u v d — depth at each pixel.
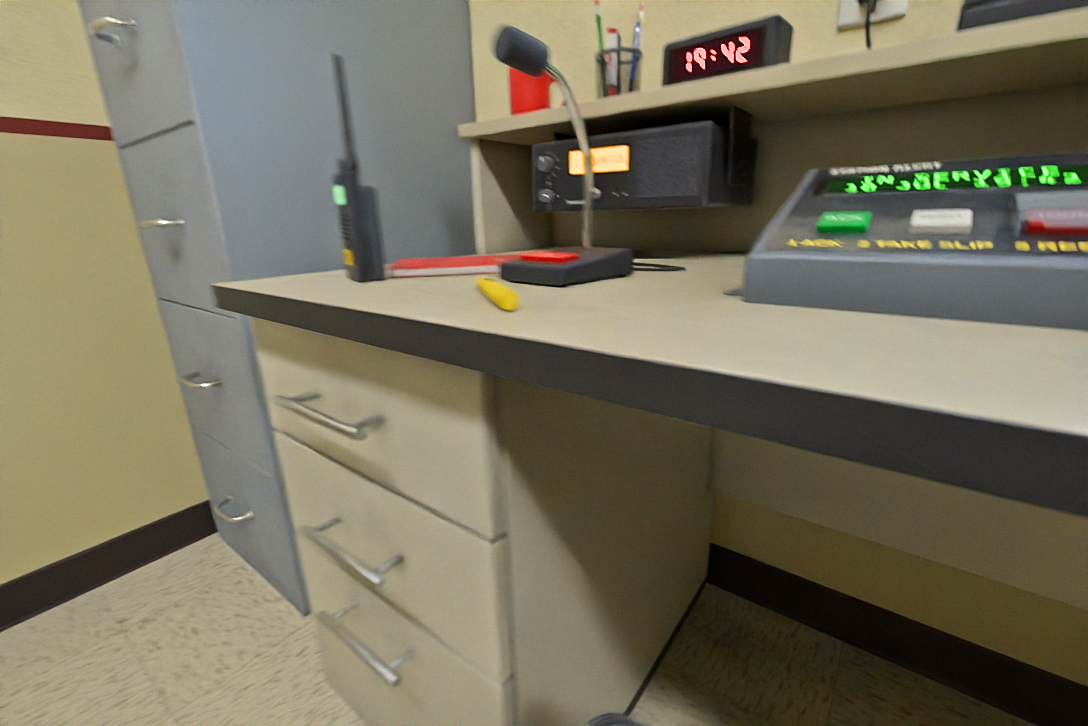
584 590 0.602
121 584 1.153
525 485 0.461
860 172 0.494
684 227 0.926
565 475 0.518
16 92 0.927
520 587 0.484
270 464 0.936
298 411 0.522
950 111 0.663
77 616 1.062
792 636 0.967
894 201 0.415
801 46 0.765
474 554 0.462
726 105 0.666
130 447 1.160
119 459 1.147
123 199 1.076
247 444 0.988
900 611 0.885
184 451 1.251
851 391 0.206
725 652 0.936
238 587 1.134
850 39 0.726
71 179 1.006
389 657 0.646
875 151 0.723
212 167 0.776
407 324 0.380
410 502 0.513
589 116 0.723
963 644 0.831
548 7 1.008
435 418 0.445
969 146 0.660
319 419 0.496
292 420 0.646
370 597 0.635
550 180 0.796
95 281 1.061
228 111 0.781
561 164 0.776
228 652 0.964
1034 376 0.217
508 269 0.555
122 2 0.814
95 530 1.133
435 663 0.568
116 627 1.031
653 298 0.435
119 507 1.162
